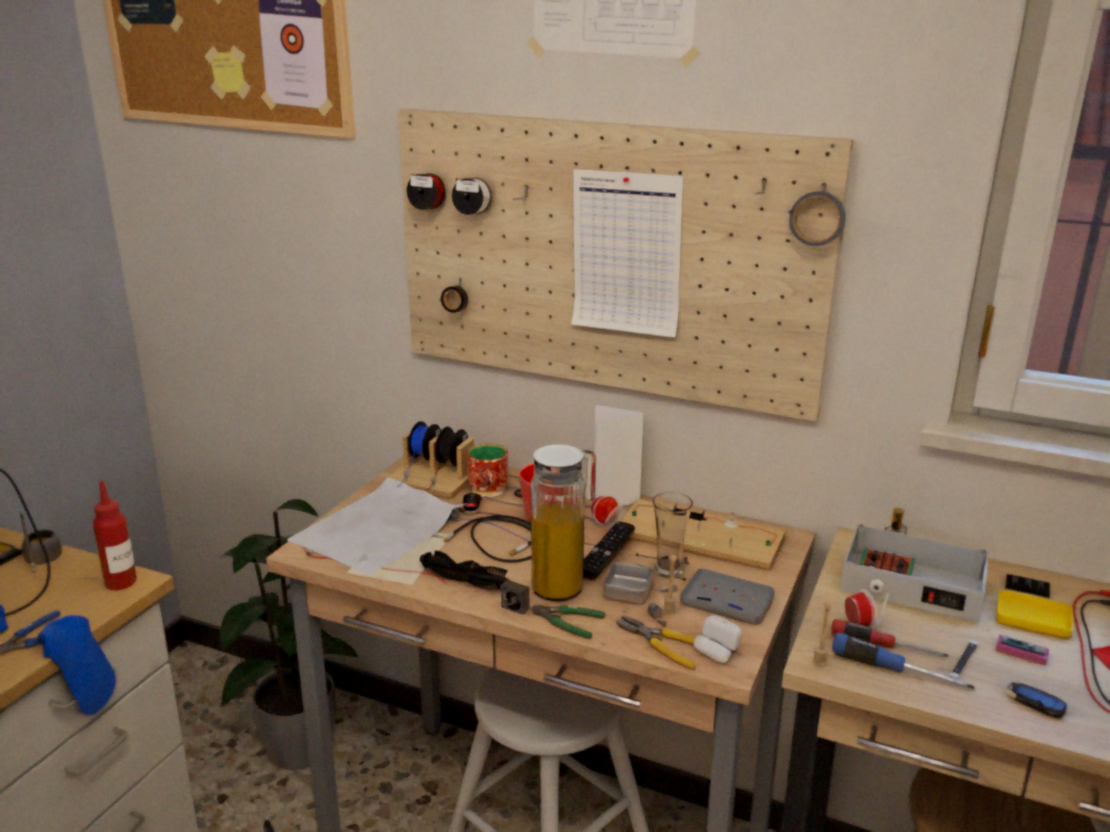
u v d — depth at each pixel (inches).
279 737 92.55
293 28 78.85
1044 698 57.53
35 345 89.24
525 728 74.57
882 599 67.26
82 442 95.70
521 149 74.21
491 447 82.78
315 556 73.08
